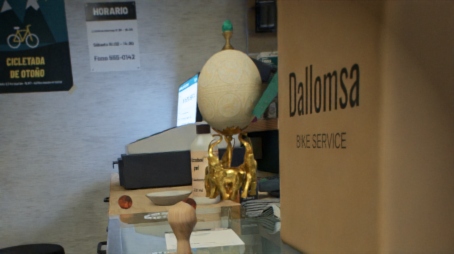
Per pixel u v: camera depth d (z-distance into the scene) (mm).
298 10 618
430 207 461
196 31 2726
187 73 2758
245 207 1066
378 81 448
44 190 2791
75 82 2710
